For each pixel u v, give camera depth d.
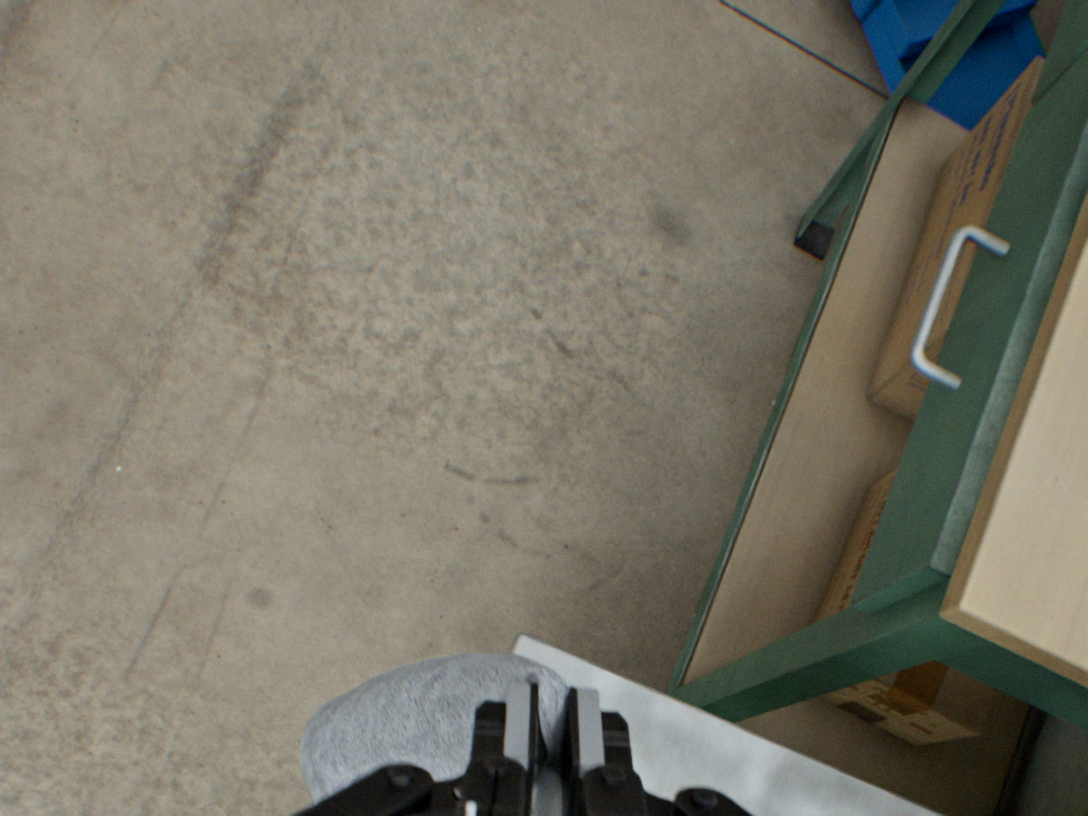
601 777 0.231
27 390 1.418
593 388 1.594
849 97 1.699
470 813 0.206
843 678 0.872
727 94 1.652
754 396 1.651
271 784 1.477
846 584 1.276
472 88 1.563
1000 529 0.614
